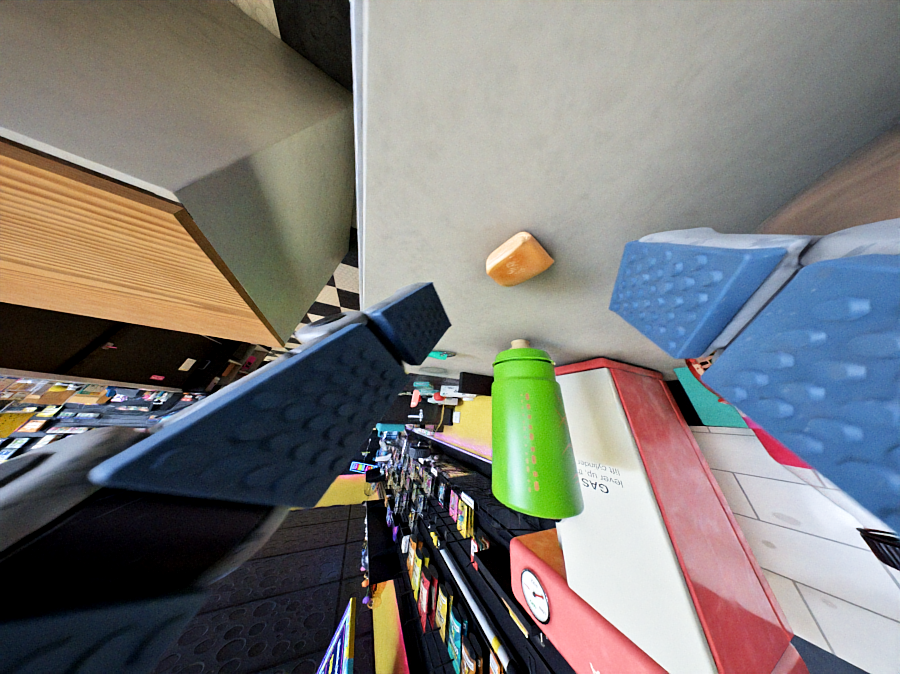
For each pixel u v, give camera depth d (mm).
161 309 448
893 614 202
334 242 764
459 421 1217
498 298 159
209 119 268
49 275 342
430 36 50
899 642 197
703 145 67
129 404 2796
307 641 1345
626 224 95
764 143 66
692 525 195
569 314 177
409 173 79
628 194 82
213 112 276
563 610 224
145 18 282
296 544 2286
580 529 233
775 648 169
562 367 326
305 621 1473
